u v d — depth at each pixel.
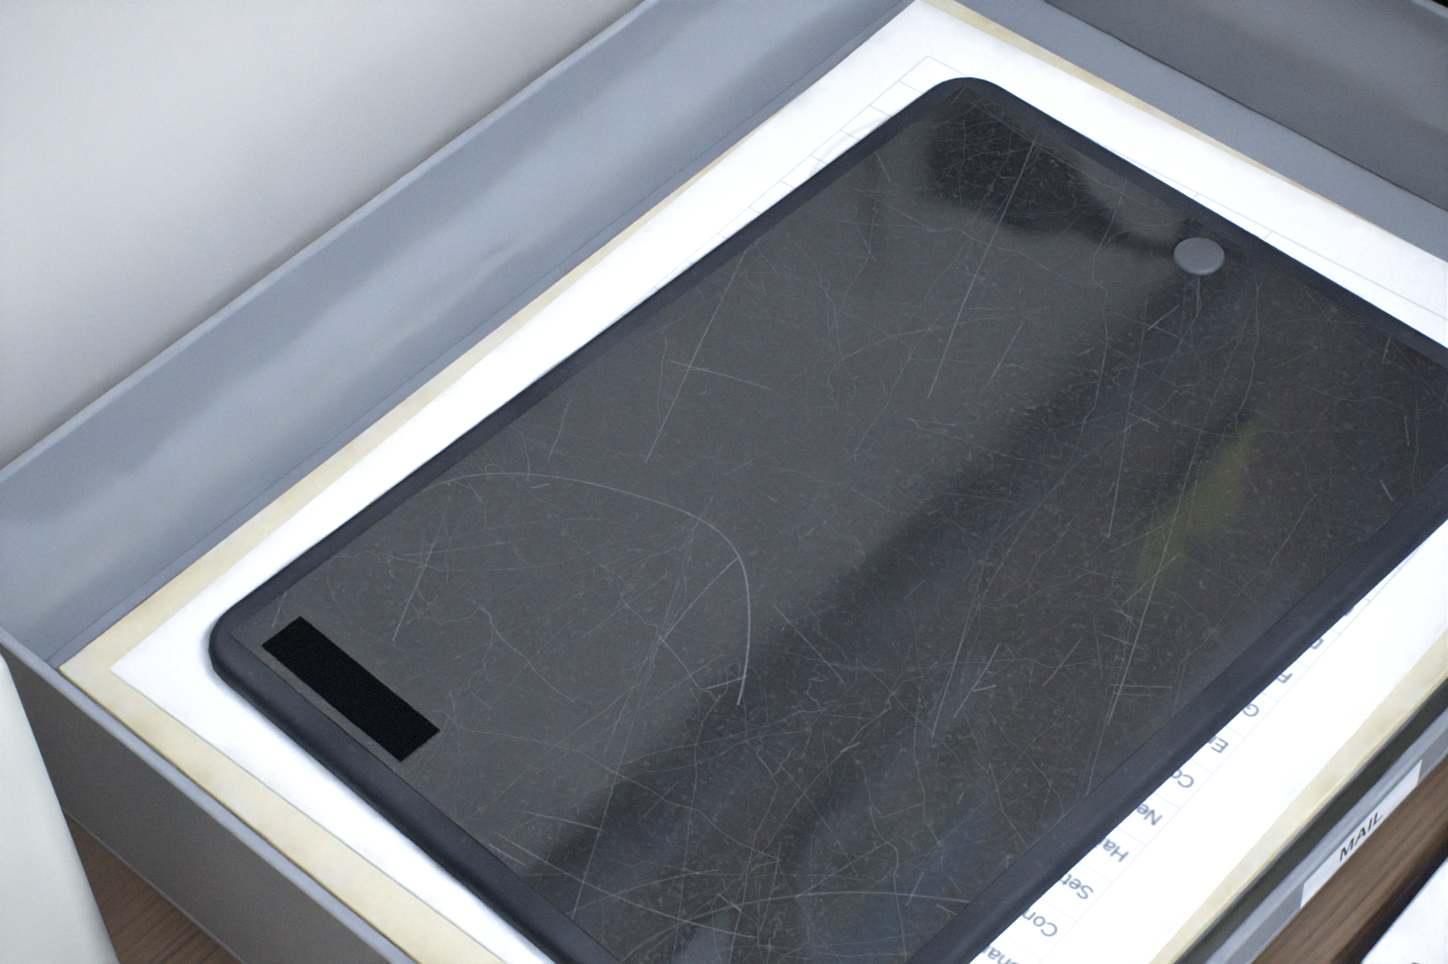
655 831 0.616
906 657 0.641
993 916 0.599
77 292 0.692
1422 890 0.604
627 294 0.726
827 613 0.650
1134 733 0.625
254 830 0.634
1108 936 0.603
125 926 0.629
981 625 0.645
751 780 0.623
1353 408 0.679
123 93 0.671
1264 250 0.713
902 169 0.737
